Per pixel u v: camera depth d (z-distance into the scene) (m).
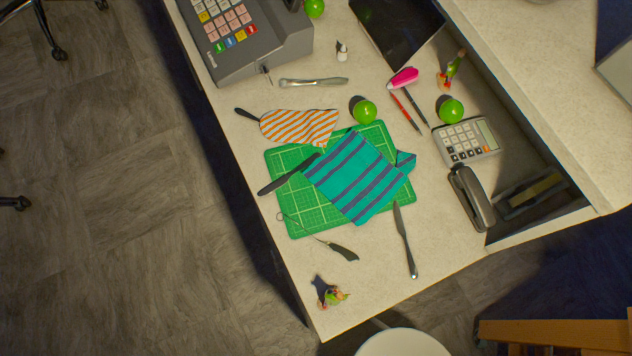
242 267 1.564
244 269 1.561
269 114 0.940
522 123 0.942
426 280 0.821
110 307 1.496
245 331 1.482
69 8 1.979
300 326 1.494
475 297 1.551
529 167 0.918
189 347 1.456
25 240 1.573
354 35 1.034
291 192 0.875
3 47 1.886
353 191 0.864
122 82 1.840
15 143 1.716
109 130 1.752
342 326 0.785
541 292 1.566
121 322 1.479
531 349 1.491
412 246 0.845
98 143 1.729
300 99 0.961
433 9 0.882
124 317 1.485
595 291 1.574
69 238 1.581
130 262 1.556
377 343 1.055
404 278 0.821
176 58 1.895
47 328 1.463
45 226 1.595
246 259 1.575
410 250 0.836
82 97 1.806
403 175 0.875
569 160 0.540
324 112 0.936
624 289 1.580
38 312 1.482
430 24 0.893
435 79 0.994
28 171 1.674
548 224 0.637
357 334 1.491
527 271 1.593
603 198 0.516
